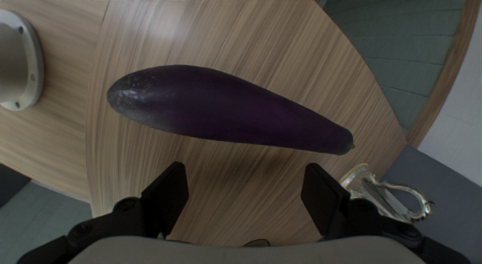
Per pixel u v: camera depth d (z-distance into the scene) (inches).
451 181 6.53
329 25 4.32
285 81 4.93
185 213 6.75
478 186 4.68
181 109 2.72
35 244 19.19
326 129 4.42
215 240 8.75
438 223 6.37
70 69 4.25
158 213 2.36
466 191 5.35
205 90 2.85
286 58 4.57
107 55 3.16
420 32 11.05
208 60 4.03
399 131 9.12
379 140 8.57
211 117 3.06
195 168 5.64
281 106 3.71
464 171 6.19
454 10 7.20
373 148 8.76
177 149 5.07
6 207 18.52
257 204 7.77
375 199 7.00
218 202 6.90
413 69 11.76
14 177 22.58
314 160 7.29
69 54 4.00
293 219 9.97
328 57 4.89
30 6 2.47
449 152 7.62
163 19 3.21
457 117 7.42
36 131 4.60
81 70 4.45
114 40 3.06
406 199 9.26
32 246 18.26
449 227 5.57
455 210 5.63
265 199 7.73
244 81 3.46
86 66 4.46
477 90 5.96
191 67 2.88
